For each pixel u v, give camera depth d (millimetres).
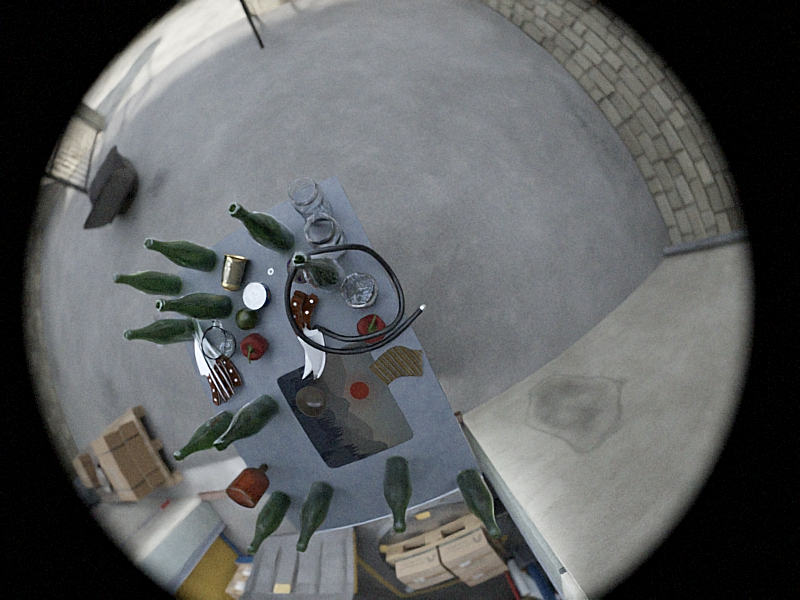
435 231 1523
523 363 1497
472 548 1061
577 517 425
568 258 1524
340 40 1594
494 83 1580
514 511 705
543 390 1237
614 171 1562
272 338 742
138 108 1579
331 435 729
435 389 740
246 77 1575
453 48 1597
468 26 1621
